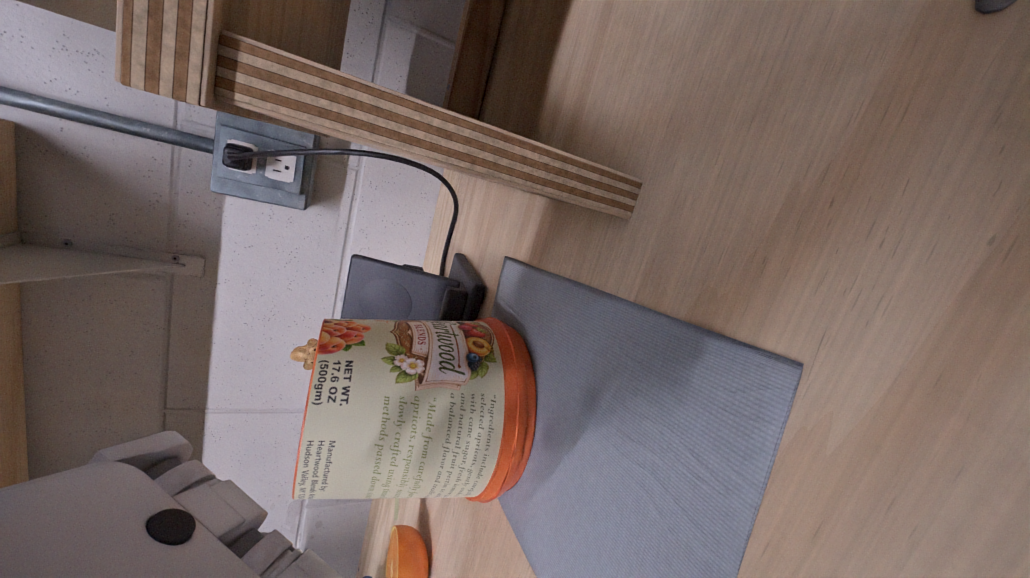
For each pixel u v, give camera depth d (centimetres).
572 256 20.6
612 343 16.2
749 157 12.0
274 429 60.1
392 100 11.7
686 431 12.2
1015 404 6.6
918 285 8.0
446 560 30.8
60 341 46.3
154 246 47.0
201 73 9.5
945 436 7.3
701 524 11.3
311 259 54.4
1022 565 6.2
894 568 7.6
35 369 46.2
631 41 18.7
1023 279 6.7
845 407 8.8
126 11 8.6
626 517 13.9
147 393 51.7
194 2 9.0
